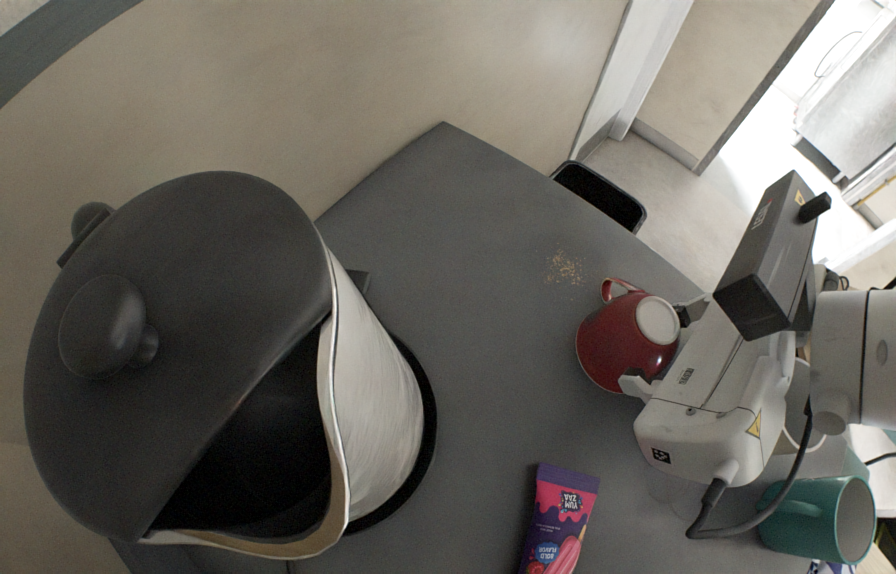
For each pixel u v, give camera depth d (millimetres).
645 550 260
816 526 189
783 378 168
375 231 343
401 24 242
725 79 1066
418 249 337
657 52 1082
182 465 71
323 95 247
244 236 83
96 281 57
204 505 150
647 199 1491
